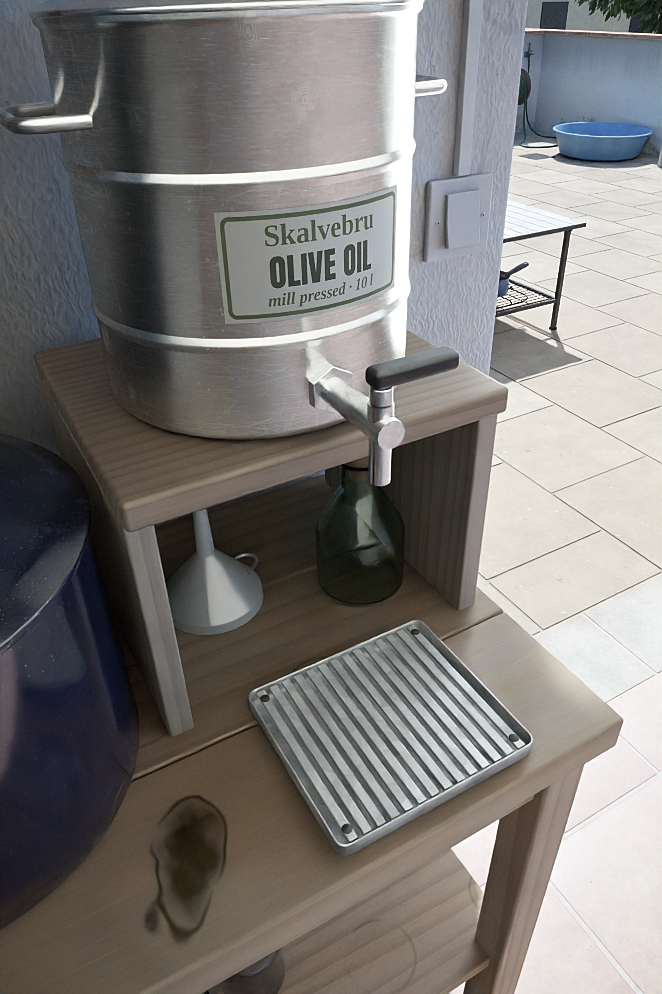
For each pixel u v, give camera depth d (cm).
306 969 81.5
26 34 53.8
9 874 43.4
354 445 50.3
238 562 70.2
